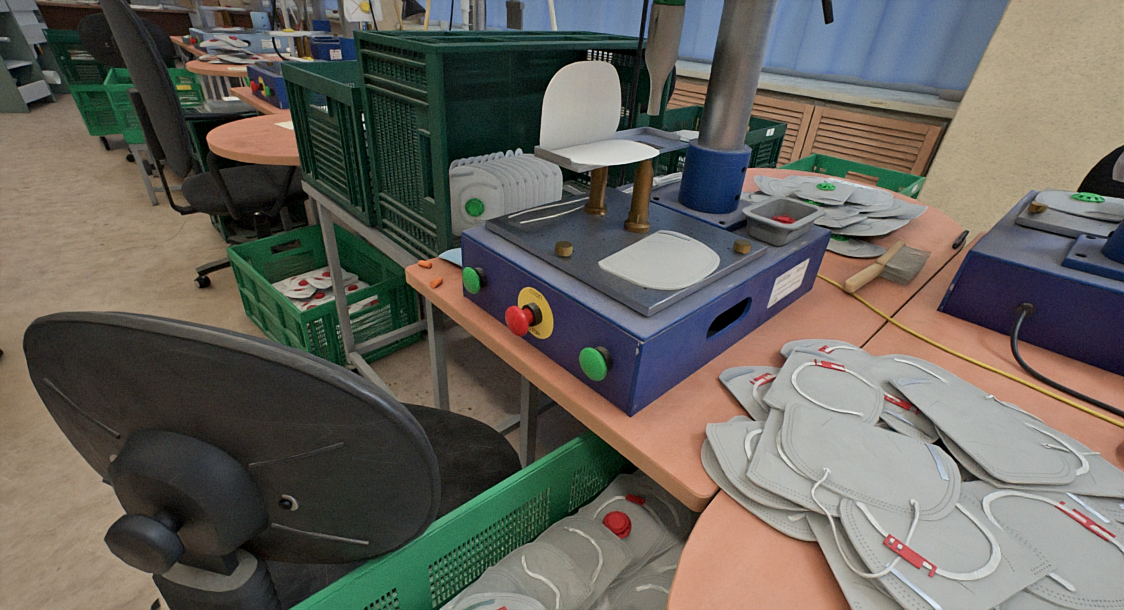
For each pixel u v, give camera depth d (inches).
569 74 25.43
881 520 17.18
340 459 16.89
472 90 44.50
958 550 16.49
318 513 18.18
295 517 18.41
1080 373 27.43
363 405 16.20
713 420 22.88
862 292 34.02
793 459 19.33
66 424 19.99
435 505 18.74
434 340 40.64
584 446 26.97
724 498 19.29
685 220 30.32
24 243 95.75
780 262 27.85
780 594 16.27
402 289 69.46
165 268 90.21
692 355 24.70
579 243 26.76
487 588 24.15
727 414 23.26
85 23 117.68
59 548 46.49
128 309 78.80
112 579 44.24
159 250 95.94
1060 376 27.10
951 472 19.02
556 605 23.51
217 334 15.75
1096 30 71.52
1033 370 26.87
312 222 110.40
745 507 18.85
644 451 21.13
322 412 15.99
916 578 15.60
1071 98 74.76
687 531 27.19
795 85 112.77
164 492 16.67
